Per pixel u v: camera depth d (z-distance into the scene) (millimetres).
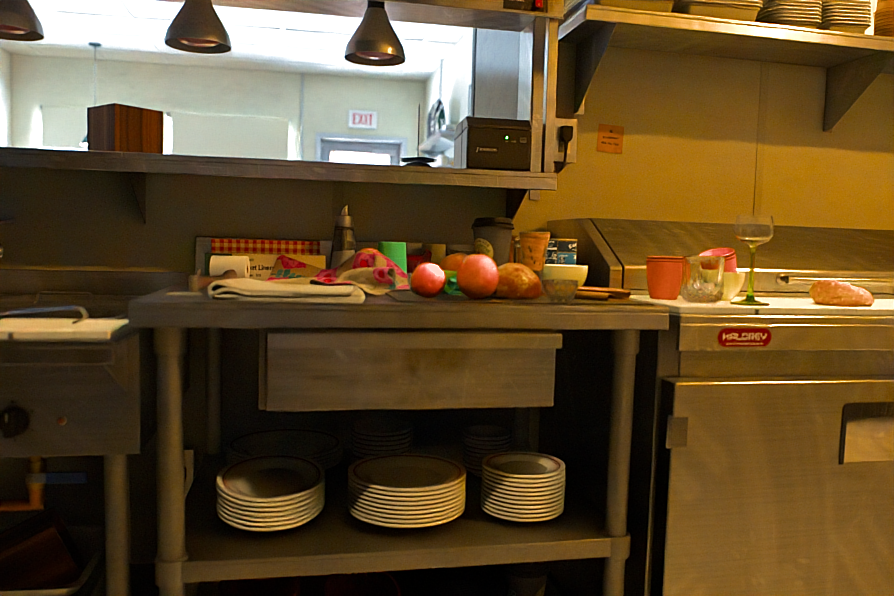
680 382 1340
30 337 1091
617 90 2069
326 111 8085
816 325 1371
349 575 1613
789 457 1398
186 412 1903
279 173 1670
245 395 1930
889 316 1406
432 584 1492
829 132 2214
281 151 7964
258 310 1162
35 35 1757
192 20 1712
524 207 2042
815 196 2226
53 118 7475
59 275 1773
